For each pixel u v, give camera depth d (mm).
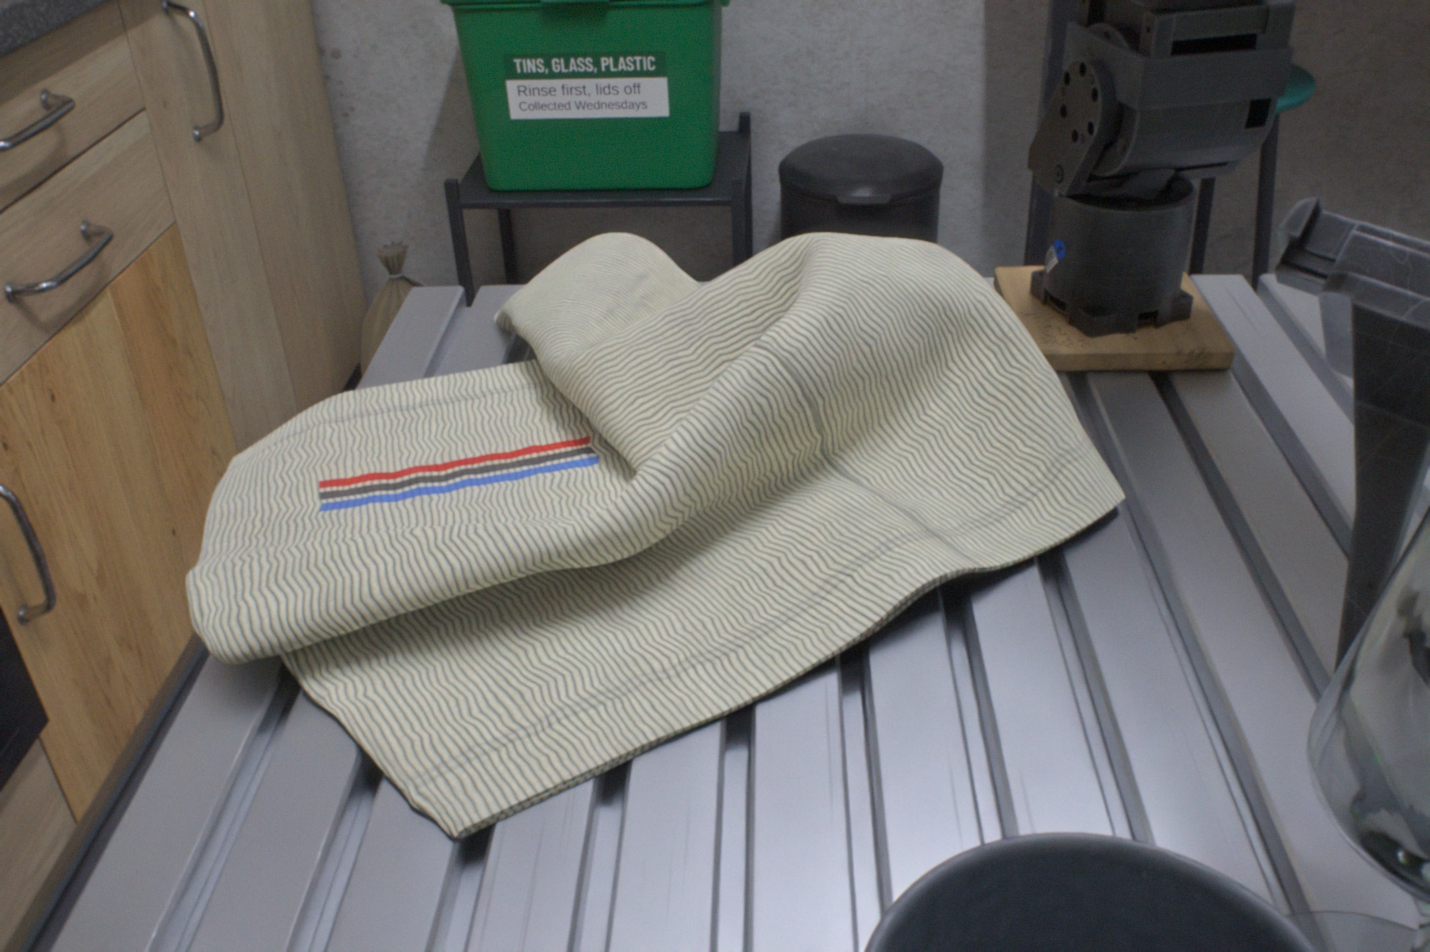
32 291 1259
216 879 362
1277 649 411
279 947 328
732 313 504
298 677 411
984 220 2169
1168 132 502
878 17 1999
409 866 349
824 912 332
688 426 426
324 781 376
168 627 1583
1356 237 272
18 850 1273
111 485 1450
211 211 1696
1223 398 545
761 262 504
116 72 1454
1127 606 431
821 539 446
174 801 371
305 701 405
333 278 2143
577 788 371
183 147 1616
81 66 1382
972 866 259
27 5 1219
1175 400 556
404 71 2086
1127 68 493
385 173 2182
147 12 1522
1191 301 579
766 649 412
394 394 563
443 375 585
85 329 1395
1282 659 407
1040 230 1713
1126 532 467
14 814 1267
